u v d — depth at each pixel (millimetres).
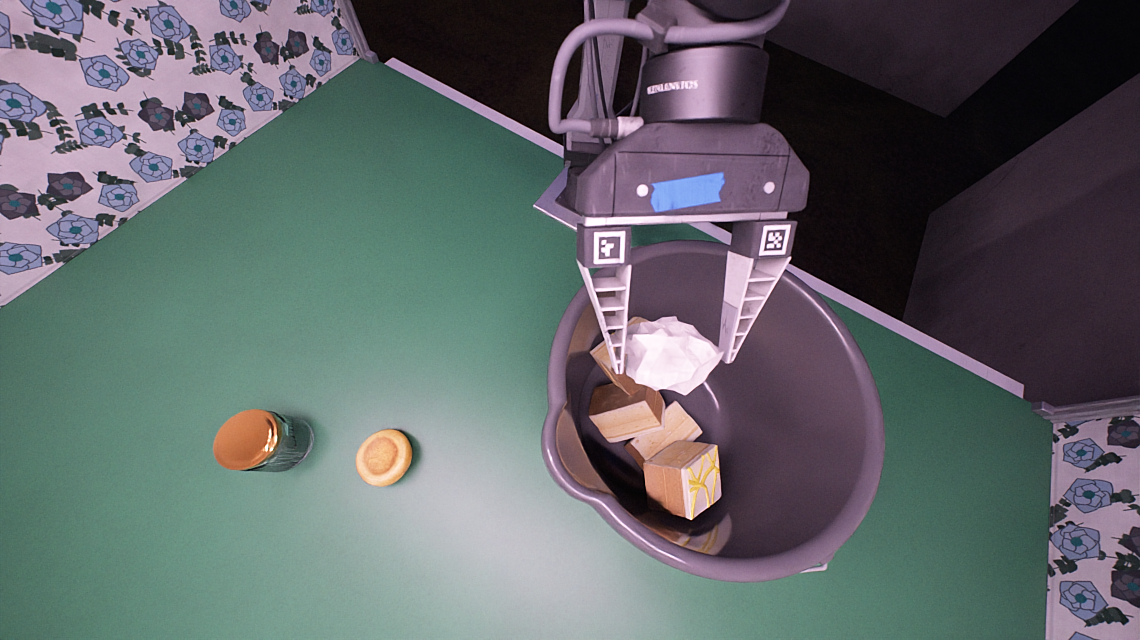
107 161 600
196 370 571
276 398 565
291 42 734
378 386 585
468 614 483
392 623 473
